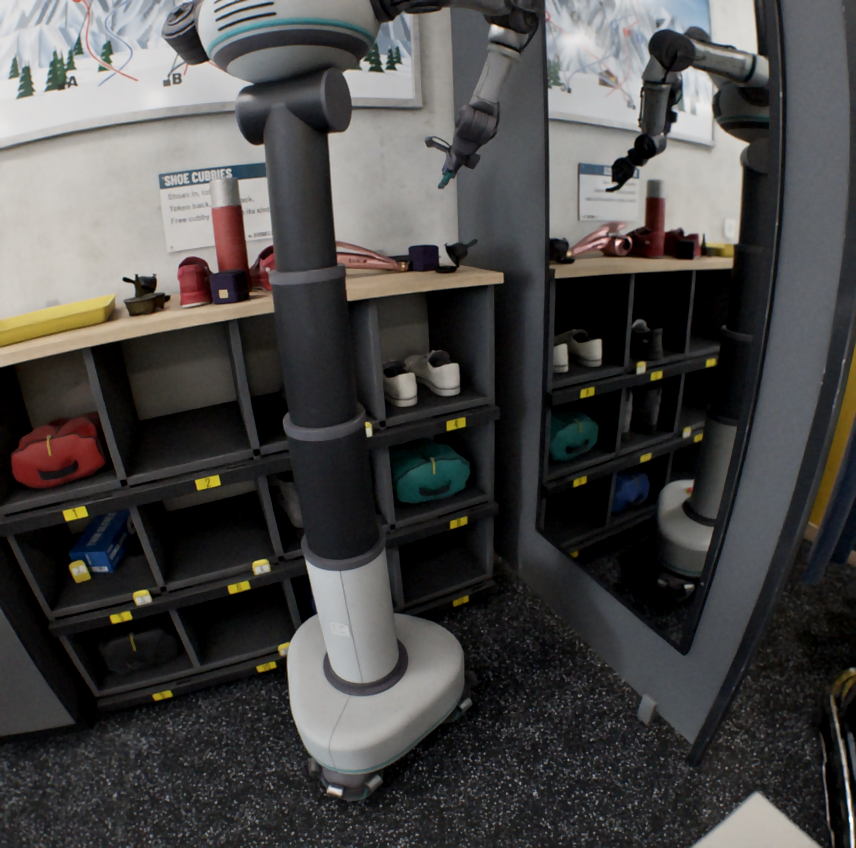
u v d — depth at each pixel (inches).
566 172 38.65
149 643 44.55
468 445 57.11
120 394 41.30
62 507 34.70
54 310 38.61
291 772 40.11
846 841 24.09
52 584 39.23
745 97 23.22
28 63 31.77
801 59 19.76
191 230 45.62
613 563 44.03
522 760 41.13
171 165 42.64
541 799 37.27
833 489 45.11
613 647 47.05
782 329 26.10
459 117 32.34
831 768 33.92
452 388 50.41
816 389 24.83
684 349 32.54
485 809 36.78
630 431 39.08
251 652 48.47
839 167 20.25
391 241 55.70
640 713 43.76
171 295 45.70
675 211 30.32
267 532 49.50
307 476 31.04
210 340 49.43
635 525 40.52
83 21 32.70
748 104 23.22
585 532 47.10
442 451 54.76
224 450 41.37
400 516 51.78
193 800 36.26
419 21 47.45
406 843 34.01
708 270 29.25
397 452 56.20
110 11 33.54
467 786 38.98
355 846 33.66
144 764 38.97
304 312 27.19
